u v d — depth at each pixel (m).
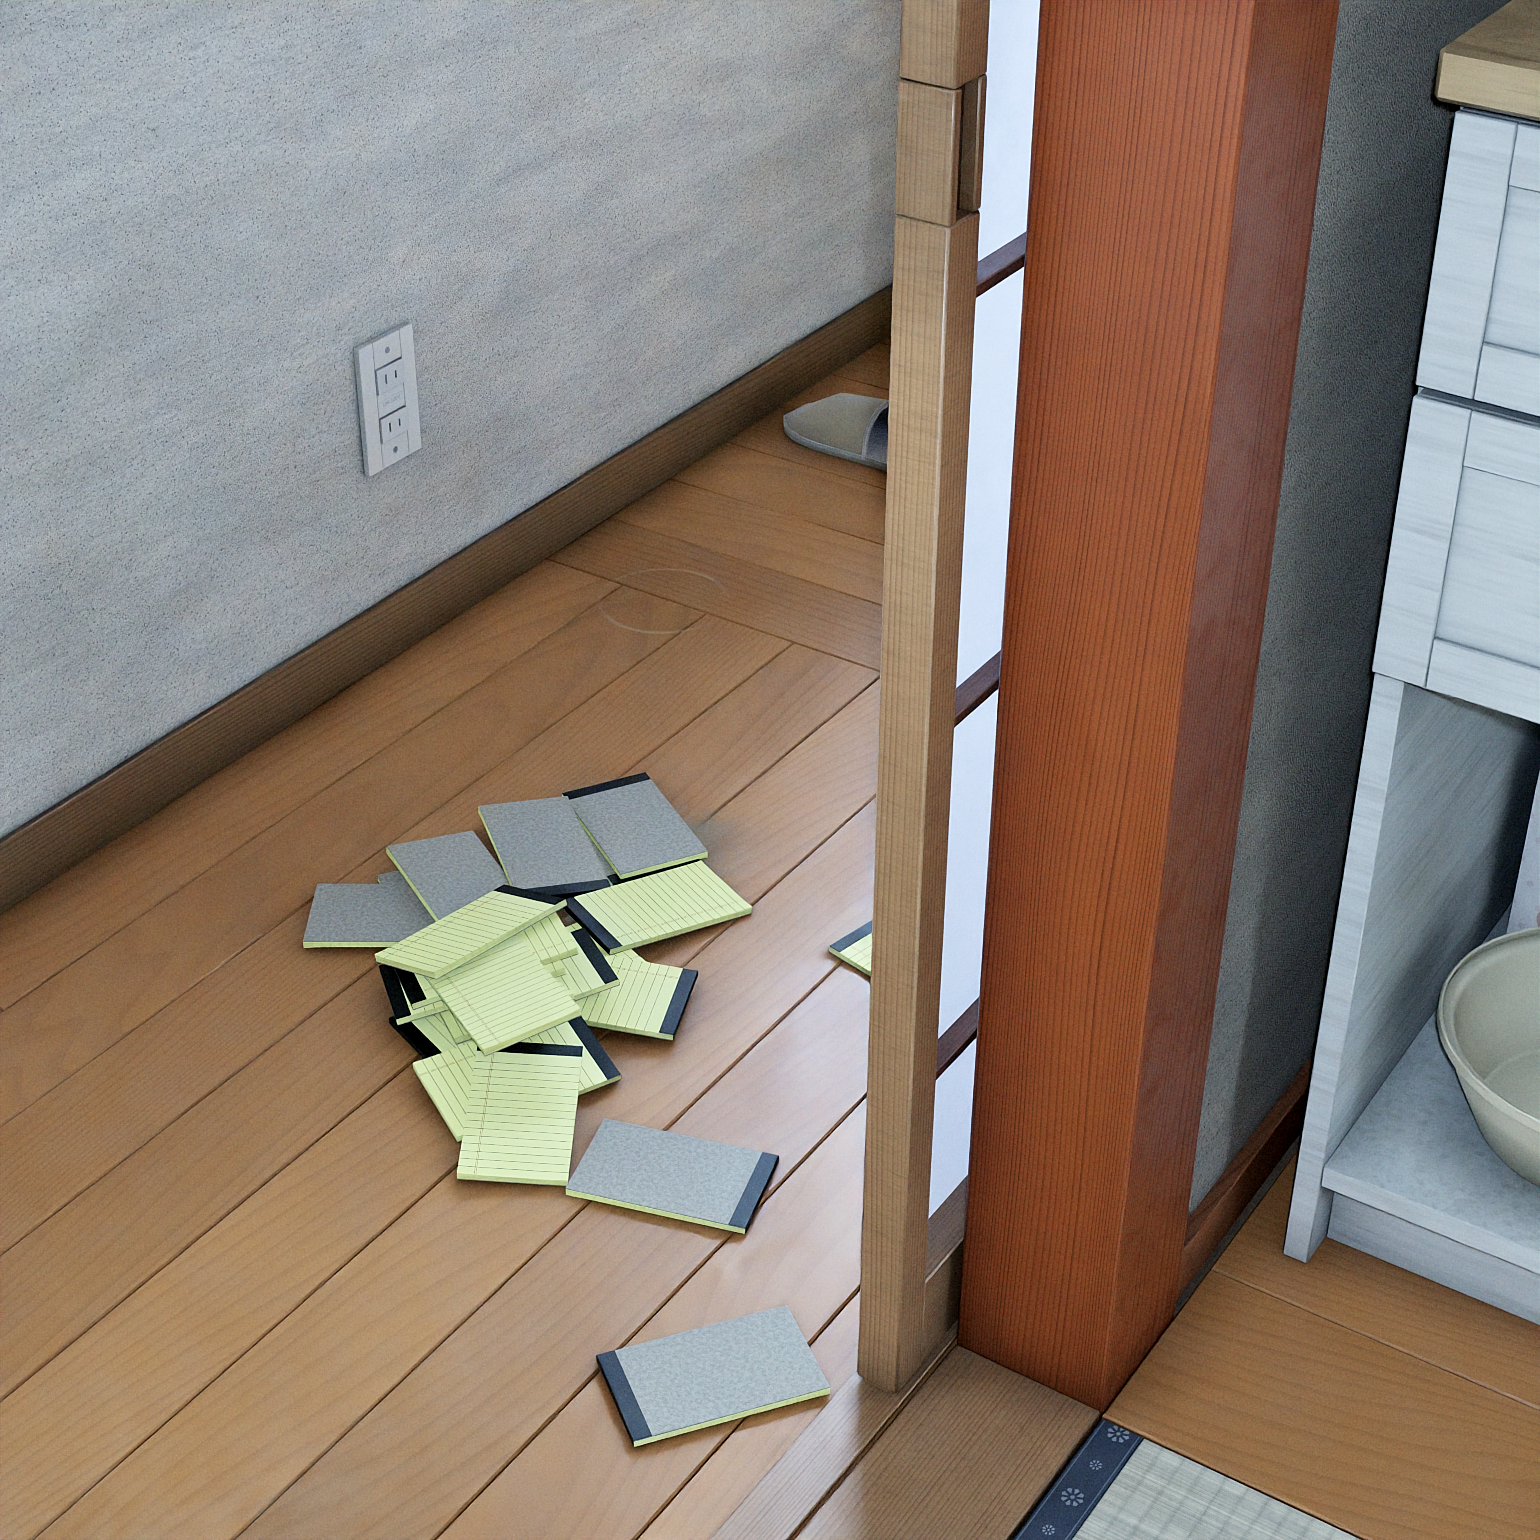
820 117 2.678
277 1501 1.516
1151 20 1.122
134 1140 1.785
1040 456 1.266
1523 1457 1.543
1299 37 1.147
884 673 1.307
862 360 2.889
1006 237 1.276
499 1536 1.494
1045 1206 1.516
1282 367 1.262
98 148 1.850
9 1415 1.571
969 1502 1.512
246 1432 1.561
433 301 2.233
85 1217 1.719
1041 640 1.319
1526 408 1.295
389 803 2.139
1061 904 1.397
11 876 2.002
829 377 2.850
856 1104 1.821
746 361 2.706
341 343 2.147
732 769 2.183
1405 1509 1.510
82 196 1.852
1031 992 1.440
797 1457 1.541
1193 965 1.444
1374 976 1.591
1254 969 1.604
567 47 2.279
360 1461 1.542
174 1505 1.512
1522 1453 1.546
